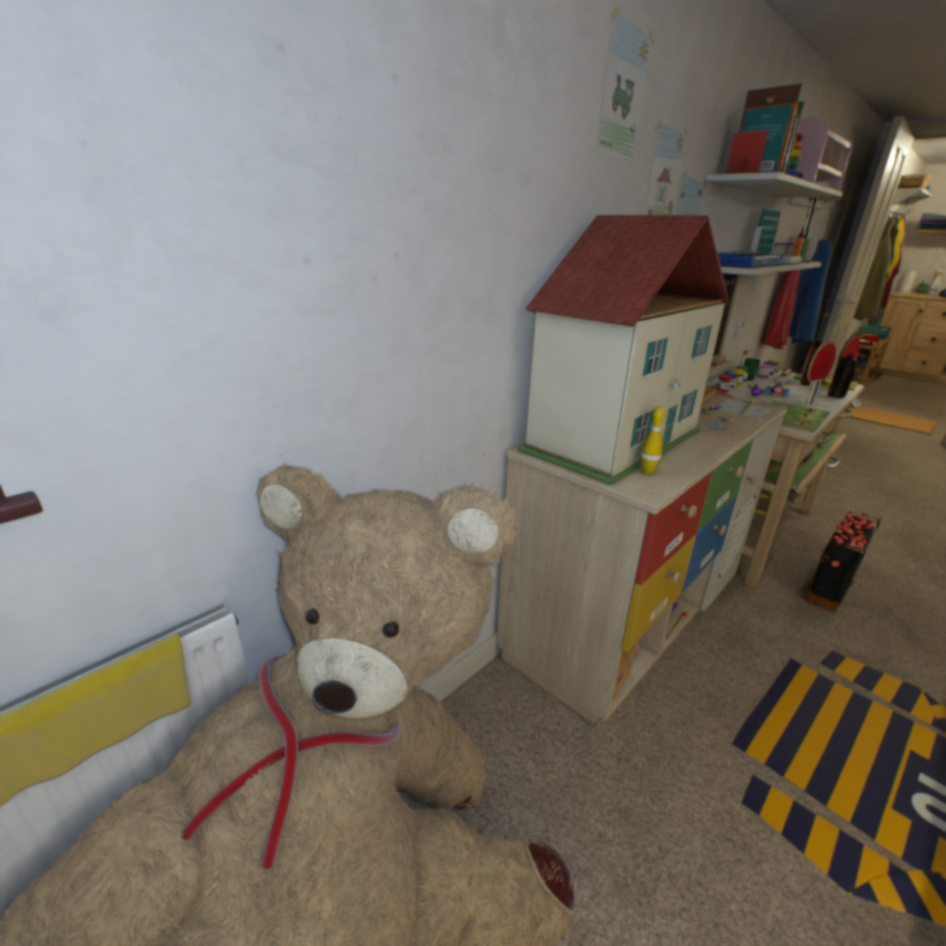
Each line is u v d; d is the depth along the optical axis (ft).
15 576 2.353
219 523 2.995
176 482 2.742
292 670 2.848
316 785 2.568
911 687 5.669
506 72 3.458
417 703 3.546
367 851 2.767
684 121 5.298
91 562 2.566
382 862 2.879
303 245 2.832
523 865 3.425
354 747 2.767
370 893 2.718
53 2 1.877
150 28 2.092
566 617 4.898
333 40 2.609
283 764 2.544
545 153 3.974
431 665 2.807
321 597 2.661
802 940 3.613
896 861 4.089
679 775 4.689
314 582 2.680
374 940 2.675
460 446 4.354
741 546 6.845
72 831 2.659
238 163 2.475
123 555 2.665
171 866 2.308
